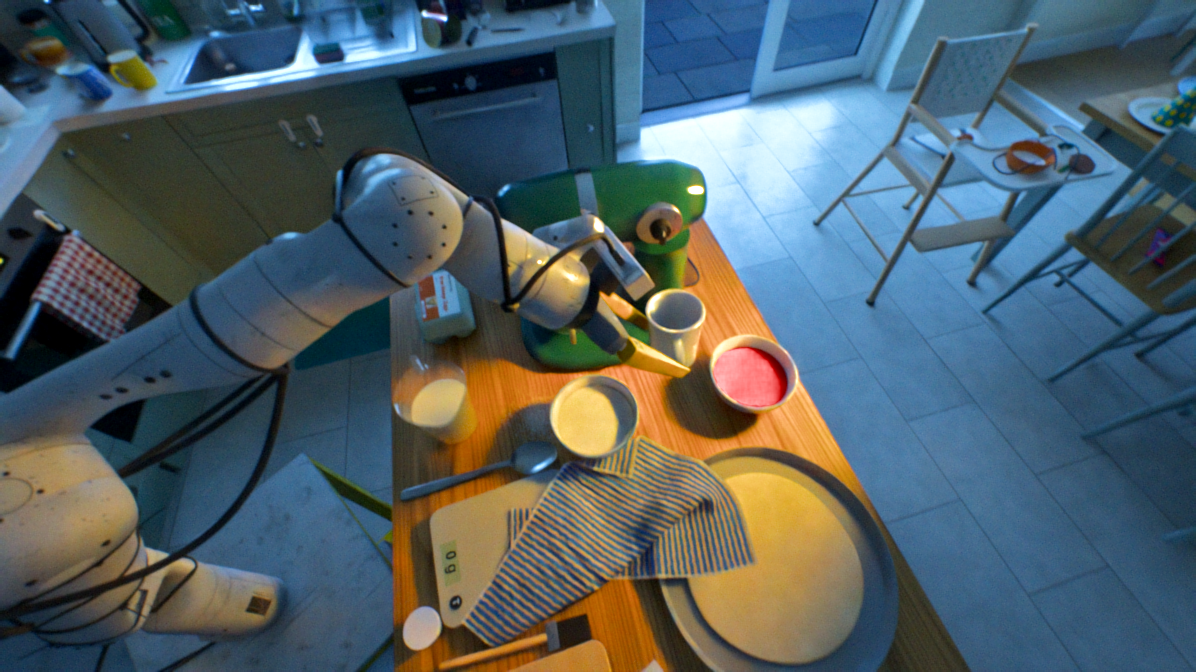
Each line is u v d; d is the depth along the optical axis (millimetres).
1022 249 2205
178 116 1610
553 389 863
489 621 640
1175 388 1775
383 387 1927
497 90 1817
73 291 1402
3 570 260
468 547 697
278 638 784
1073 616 1380
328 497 916
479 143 1970
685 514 700
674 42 3534
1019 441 1685
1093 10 2984
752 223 2383
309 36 1669
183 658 768
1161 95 1585
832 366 1892
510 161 2077
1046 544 1492
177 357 289
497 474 777
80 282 1422
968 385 1819
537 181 667
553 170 2174
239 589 718
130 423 1544
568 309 431
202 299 294
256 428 1845
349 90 1694
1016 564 1464
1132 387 1785
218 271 2214
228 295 292
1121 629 1358
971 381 1828
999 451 1667
